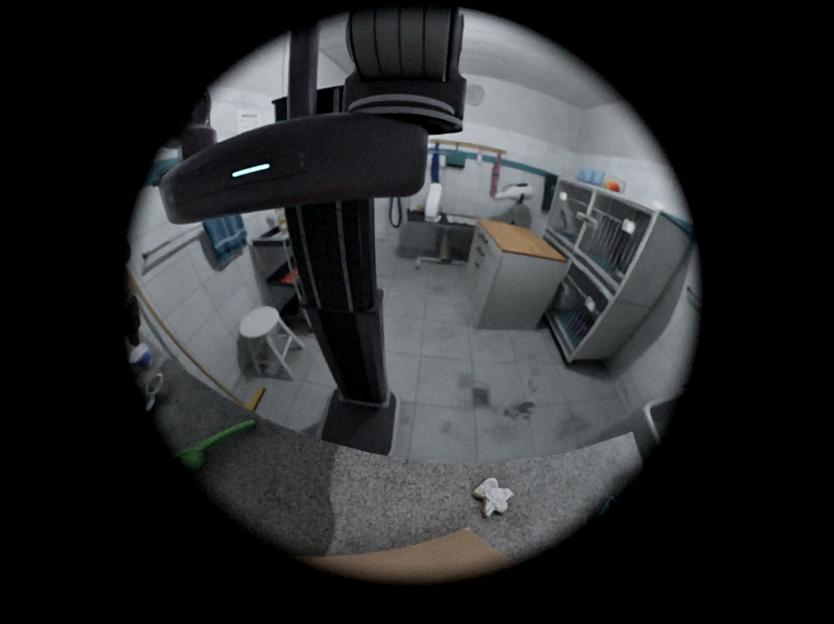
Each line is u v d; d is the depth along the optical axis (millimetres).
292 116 210
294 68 157
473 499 204
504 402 1186
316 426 990
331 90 229
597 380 1238
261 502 157
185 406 233
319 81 1174
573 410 1063
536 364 1436
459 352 1544
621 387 1079
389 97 111
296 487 196
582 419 989
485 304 1583
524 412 1109
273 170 120
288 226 402
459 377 1360
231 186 120
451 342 1625
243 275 1091
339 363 713
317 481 213
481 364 1452
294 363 1334
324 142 117
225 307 949
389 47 89
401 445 961
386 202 2677
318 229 404
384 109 112
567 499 170
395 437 806
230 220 818
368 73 119
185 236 599
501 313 1634
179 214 133
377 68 112
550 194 2161
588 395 1139
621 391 1065
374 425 845
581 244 1337
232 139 98
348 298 515
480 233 1777
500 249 1316
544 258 1291
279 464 220
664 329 761
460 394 1249
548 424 1013
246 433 245
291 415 1013
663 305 793
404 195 168
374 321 573
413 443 975
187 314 662
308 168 126
